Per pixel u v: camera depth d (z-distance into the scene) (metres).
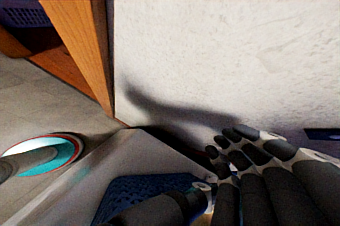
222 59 0.090
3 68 0.737
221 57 0.089
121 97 0.330
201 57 0.097
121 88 0.263
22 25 0.844
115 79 0.233
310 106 0.089
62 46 0.983
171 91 0.169
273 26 0.061
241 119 0.146
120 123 1.082
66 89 0.907
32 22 0.865
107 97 0.355
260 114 0.122
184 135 0.360
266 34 0.065
